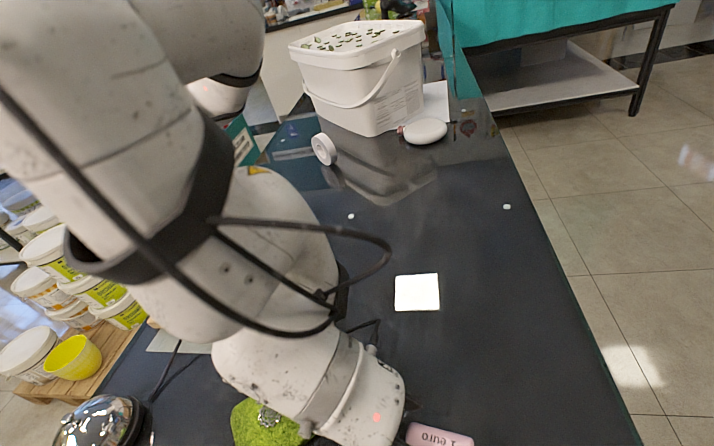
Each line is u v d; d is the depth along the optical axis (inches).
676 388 44.31
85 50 4.38
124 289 65.01
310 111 43.34
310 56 31.47
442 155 27.30
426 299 16.89
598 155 85.96
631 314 53.09
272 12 129.55
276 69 144.40
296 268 10.53
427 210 22.31
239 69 10.12
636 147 84.89
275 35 135.40
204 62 8.50
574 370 12.83
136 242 4.35
